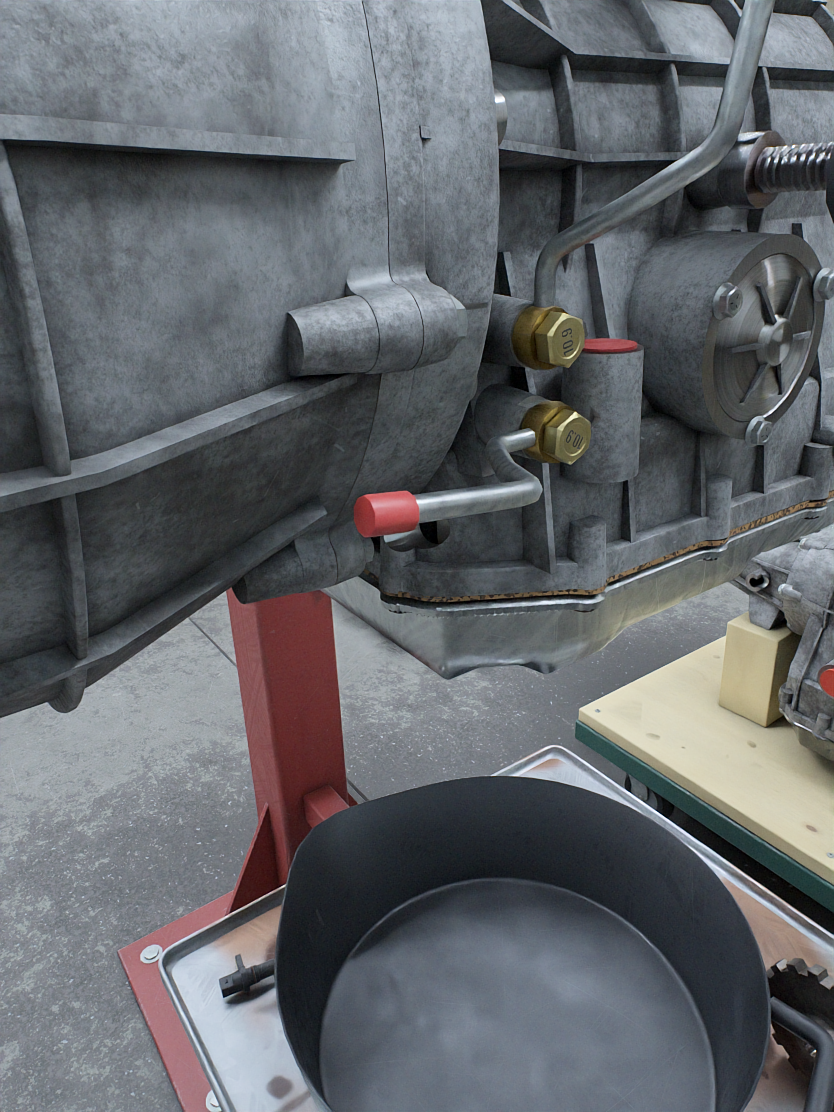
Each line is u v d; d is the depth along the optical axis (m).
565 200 0.344
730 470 0.426
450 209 0.255
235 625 1.009
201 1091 1.040
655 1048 0.727
